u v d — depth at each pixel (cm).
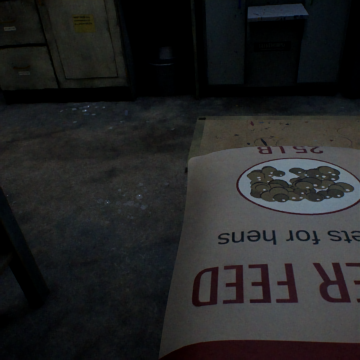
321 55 199.2
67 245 129.7
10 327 103.6
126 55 216.2
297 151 64.7
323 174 58.2
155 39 267.4
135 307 105.7
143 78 252.5
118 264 120.1
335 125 182.8
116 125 206.6
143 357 92.9
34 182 165.8
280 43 200.9
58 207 148.7
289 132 181.3
